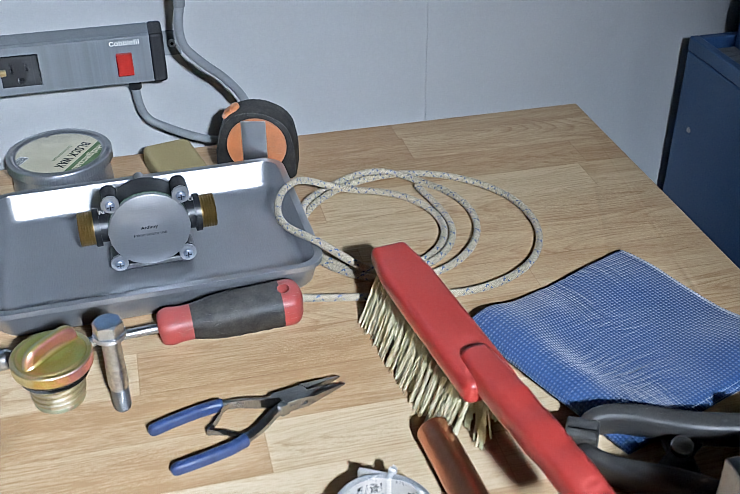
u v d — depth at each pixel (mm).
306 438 624
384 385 665
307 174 909
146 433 628
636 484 572
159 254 765
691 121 1047
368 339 707
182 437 625
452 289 747
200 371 678
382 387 664
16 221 831
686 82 1046
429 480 593
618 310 724
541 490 586
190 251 770
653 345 690
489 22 984
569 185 890
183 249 770
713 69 994
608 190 882
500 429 629
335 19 944
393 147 953
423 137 971
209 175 864
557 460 506
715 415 589
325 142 963
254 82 958
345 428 631
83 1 877
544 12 994
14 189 878
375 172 892
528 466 603
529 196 874
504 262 788
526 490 586
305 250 777
